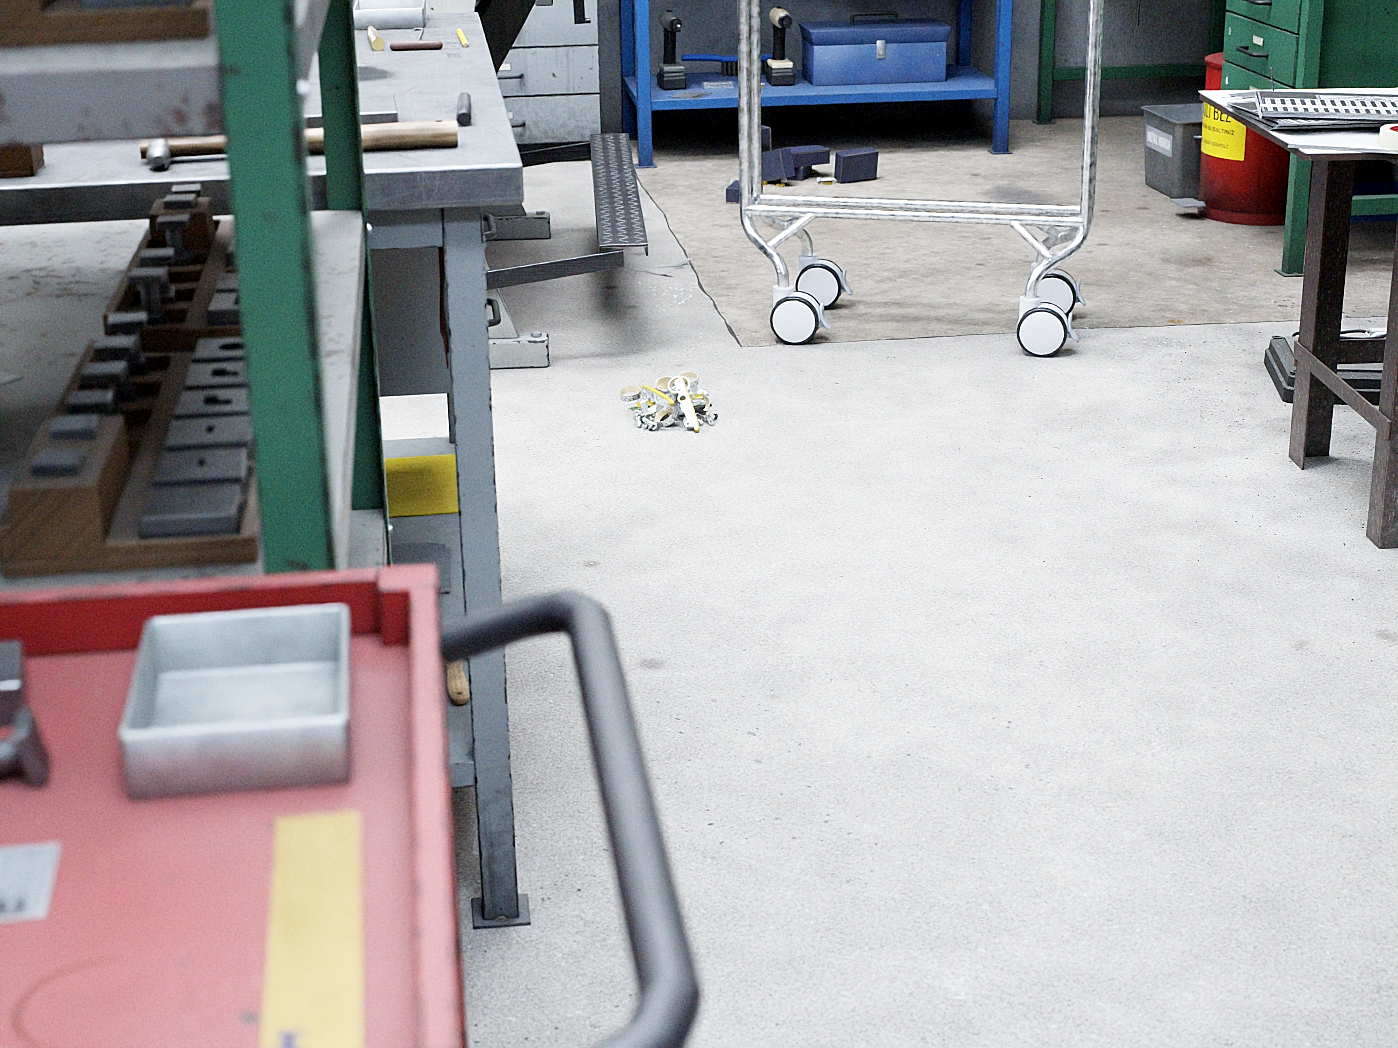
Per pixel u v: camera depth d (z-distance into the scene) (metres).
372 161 2.054
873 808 2.588
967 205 4.556
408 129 2.098
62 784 0.863
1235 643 3.032
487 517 2.184
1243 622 3.102
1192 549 3.379
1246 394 4.150
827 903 2.381
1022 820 2.554
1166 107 5.998
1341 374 4.079
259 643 0.957
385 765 0.875
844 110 6.965
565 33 6.309
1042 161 6.379
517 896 2.346
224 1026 0.699
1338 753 2.704
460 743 2.323
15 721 0.862
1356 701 2.846
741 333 4.615
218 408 1.315
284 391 1.023
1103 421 4.002
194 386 1.365
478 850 2.505
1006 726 2.794
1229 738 2.750
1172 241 5.378
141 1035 0.694
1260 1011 2.165
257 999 0.714
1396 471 3.322
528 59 6.322
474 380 2.131
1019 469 3.752
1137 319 4.680
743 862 2.470
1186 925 2.324
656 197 5.961
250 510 1.176
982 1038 2.130
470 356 2.122
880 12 6.552
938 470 3.753
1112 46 7.009
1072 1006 2.180
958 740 2.758
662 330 4.647
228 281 1.621
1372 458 3.782
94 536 1.128
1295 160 4.938
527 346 4.368
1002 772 2.672
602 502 3.623
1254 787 2.622
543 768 2.701
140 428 1.345
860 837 2.521
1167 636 3.059
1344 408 4.058
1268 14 5.026
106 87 0.965
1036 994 2.202
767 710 2.850
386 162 2.048
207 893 0.780
